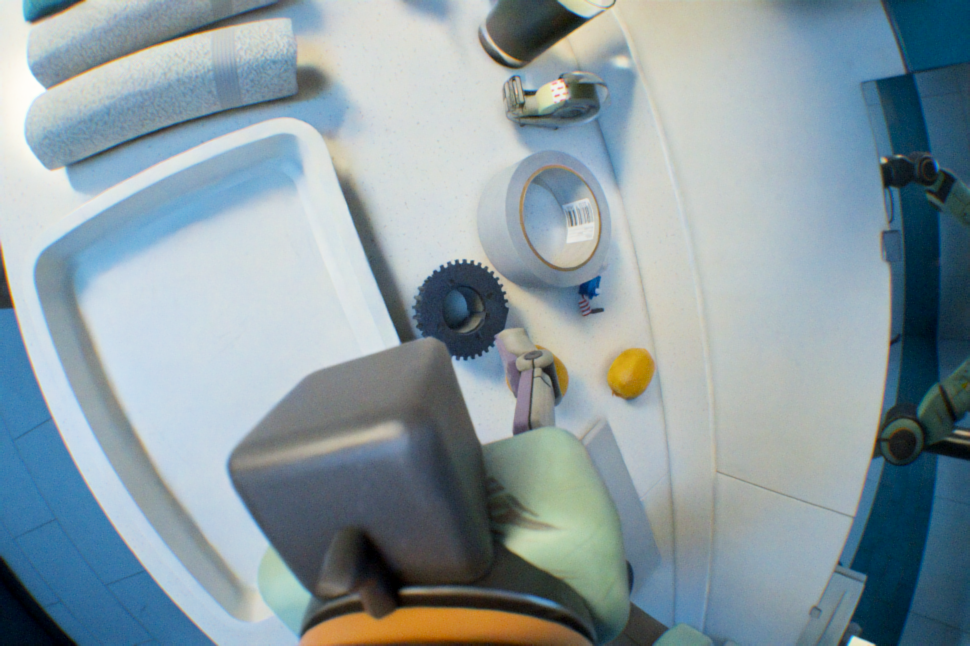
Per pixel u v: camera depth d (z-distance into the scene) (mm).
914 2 74
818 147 192
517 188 260
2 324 516
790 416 290
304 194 227
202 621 196
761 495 342
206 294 202
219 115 195
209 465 205
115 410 170
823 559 269
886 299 181
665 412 435
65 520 619
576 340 355
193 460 200
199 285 199
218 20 179
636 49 284
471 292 274
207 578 185
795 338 266
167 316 189
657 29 256
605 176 362
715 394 369
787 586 321
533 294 327
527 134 313
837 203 196
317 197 220
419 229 274
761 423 323
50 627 482
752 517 361
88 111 115
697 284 339
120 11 108
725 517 402
